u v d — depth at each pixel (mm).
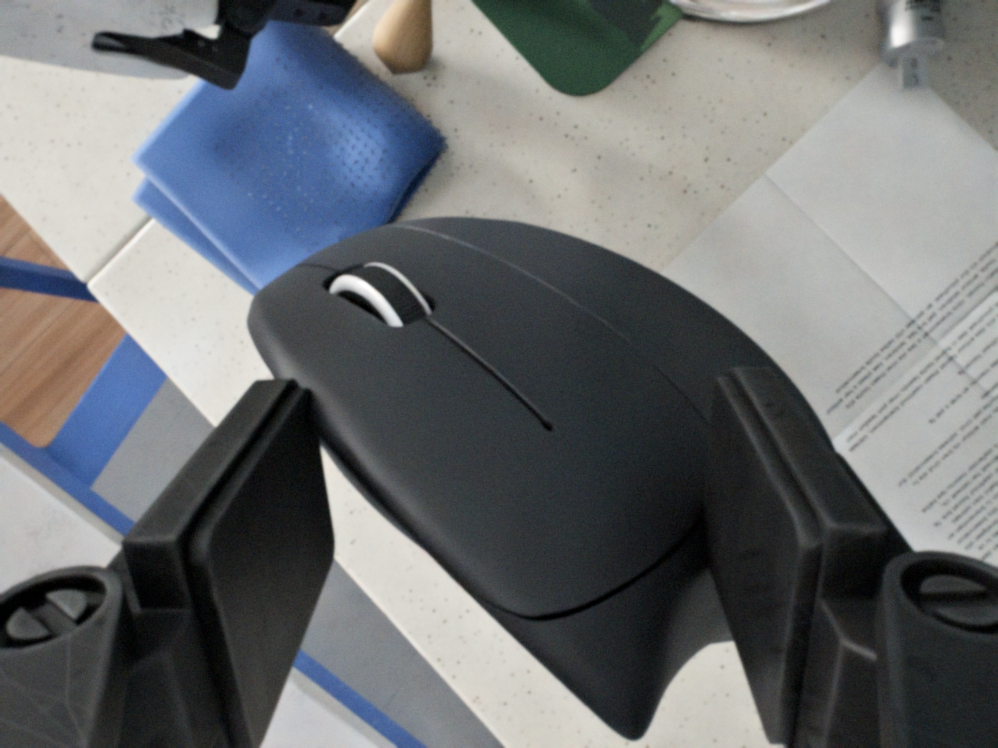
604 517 100
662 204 405
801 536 71
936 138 393
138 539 71
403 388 107
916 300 393
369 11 421
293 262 398
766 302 399
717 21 404
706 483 111
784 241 399
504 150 413
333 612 973
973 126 392
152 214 414
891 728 53
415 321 117
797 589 73
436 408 105
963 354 390
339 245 145
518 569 92
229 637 78
